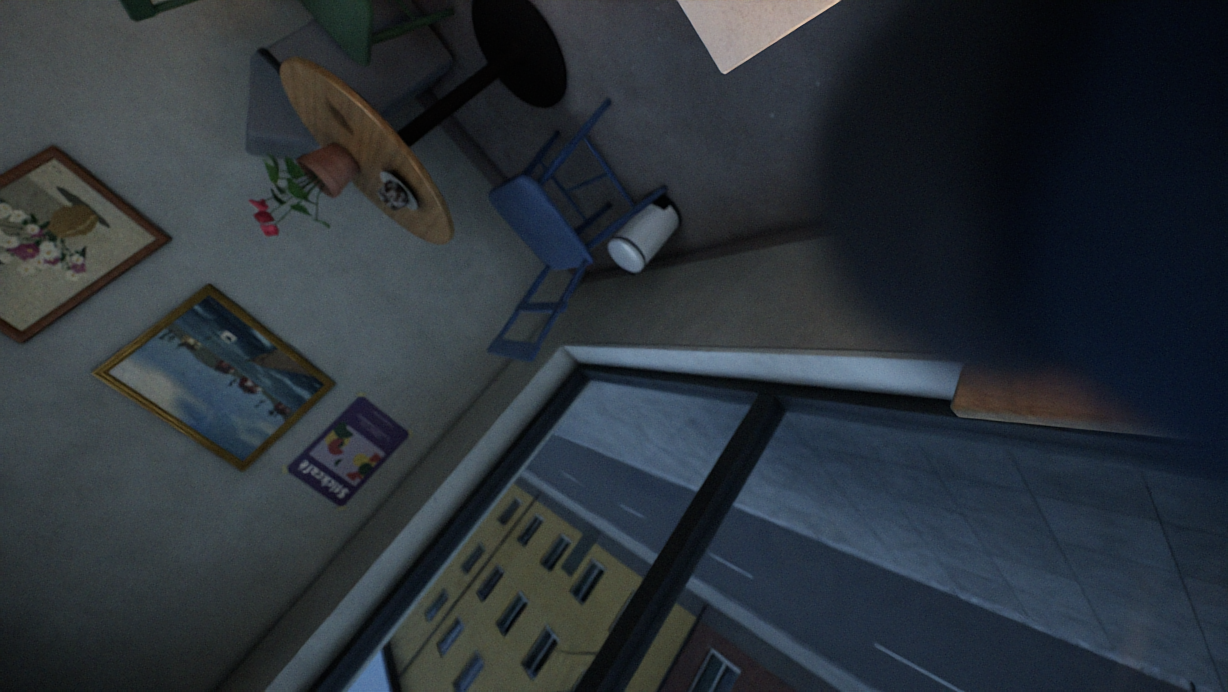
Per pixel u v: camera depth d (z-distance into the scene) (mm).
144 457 1871
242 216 2040
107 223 1823
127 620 1840
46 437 1738
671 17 1364
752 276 1604
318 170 1521
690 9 520
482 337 2562
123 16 1859
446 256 2472
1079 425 452
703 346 1493
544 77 1828
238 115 2038
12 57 1708
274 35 2108
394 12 1945
